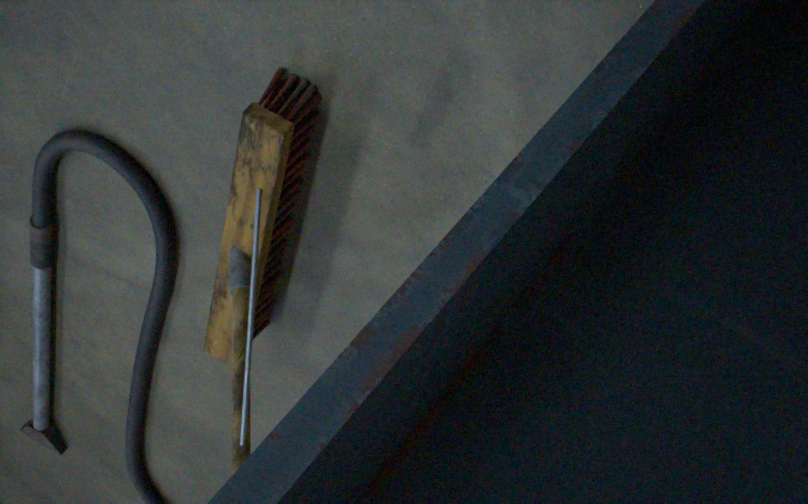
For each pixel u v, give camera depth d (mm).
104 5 2054
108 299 2616
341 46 1875
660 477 459
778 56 589
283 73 1956
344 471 378
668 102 531
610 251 511
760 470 468
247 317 2054
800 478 469
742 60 584
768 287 515
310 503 360
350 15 1829
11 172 2479
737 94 571
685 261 514
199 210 2285
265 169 1954
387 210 2057
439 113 1870
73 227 2505
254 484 323
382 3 1788
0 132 2410
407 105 1889
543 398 468
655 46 435
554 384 472
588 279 501
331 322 2320
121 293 2579
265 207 2013
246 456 1920
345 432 345
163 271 2403
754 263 520
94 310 2668
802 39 598
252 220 2049
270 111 1906
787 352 499
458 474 445
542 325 485
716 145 552
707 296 507
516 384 469
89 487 3220
